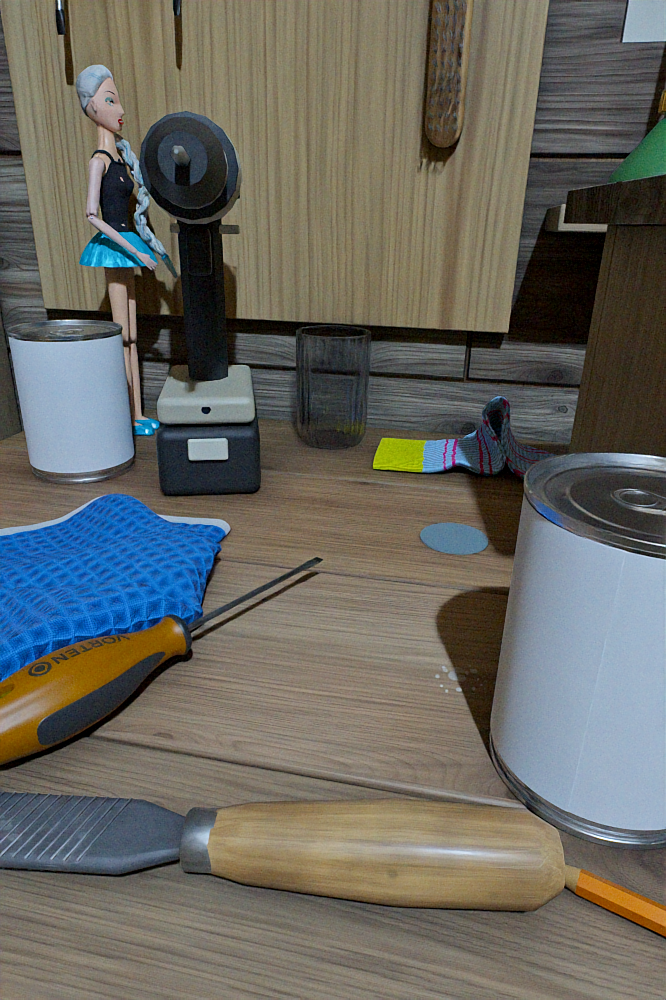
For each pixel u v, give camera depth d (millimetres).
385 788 239
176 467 466
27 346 457
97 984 174
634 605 182
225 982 175
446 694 284
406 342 619
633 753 199
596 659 193
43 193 617
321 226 577
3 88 608
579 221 319
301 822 193
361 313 599
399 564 391
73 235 627
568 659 200
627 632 186
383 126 538
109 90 506
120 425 504
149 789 233
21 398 482
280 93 544
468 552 404
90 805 212
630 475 231
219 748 252
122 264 536
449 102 508
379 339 623
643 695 191
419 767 245
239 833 193
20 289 680
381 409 650
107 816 208
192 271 436
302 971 178
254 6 524
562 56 512
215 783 236
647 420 277
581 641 195
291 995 172
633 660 188
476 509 469
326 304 602
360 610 344
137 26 547
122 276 556
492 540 423
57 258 639
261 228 589
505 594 365
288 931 188
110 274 552
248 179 575
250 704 275
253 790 234
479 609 347
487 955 183
